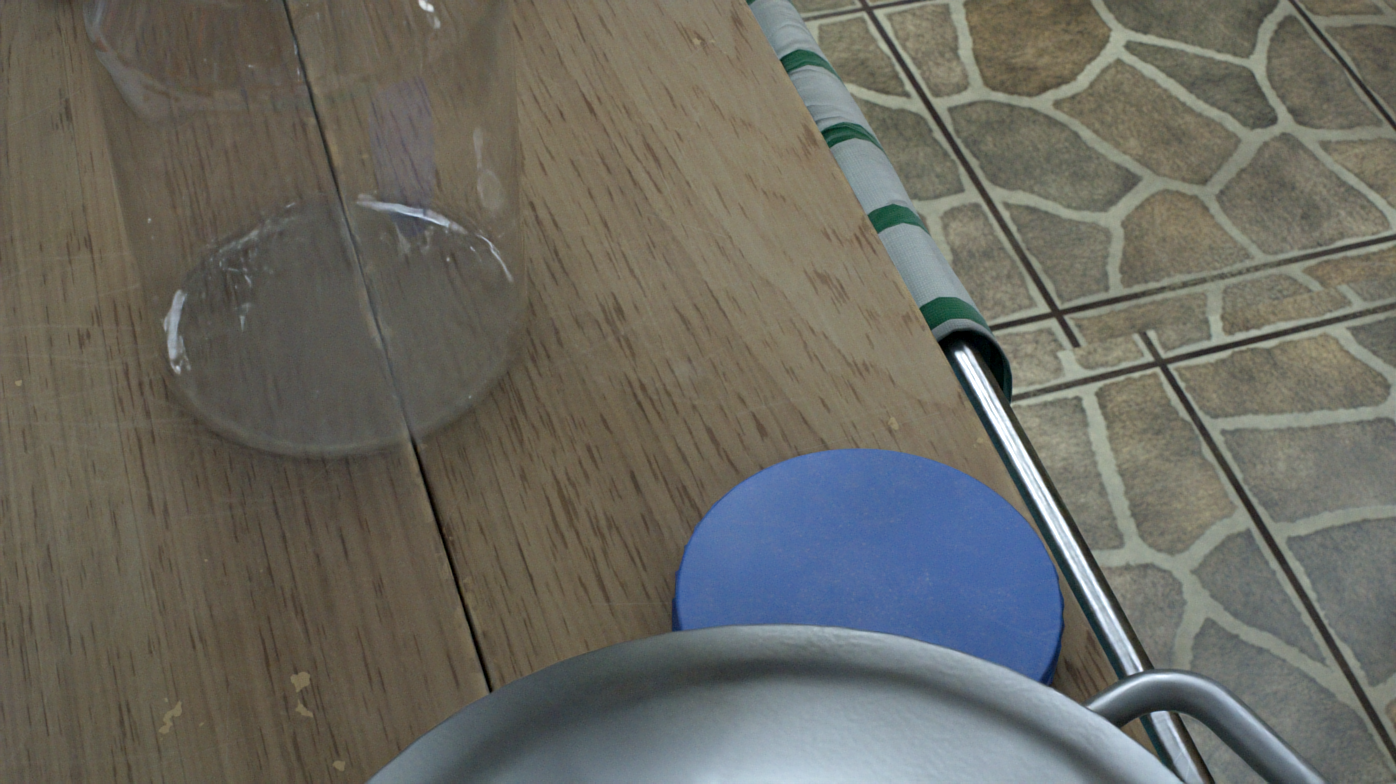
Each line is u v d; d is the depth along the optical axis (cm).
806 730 27.6
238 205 59.9
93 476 52.9
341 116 62.6
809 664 29.1
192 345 56.1
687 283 57.8
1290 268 181.3
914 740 27.5
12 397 54.8
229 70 64.1
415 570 51.0
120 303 57.2
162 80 63.8
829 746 27.3
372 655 49.3
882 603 48.5
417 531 51.9
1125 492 163.7
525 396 54.9
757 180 60.7
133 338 56.3
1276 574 158.2
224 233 59.1
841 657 29.4
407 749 28.4
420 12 66.1
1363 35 205.2
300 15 66.0
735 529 49.9
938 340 67.5
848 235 59.2
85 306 57.1
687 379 55.4
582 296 57.4
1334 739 147.8
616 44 65.0
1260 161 191.1
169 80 63.8
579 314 57.0
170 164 61.1
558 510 52.4
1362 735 147.9
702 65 64.3
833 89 75.8
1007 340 174.8
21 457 53.3
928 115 194.4
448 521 52.1
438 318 56.8
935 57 200.4
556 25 65.6
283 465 53.3
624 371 55.6
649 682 28.7
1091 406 169.9
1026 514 52.4
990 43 202.1
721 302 57.3
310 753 47.4
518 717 28.7
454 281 57.8
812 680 28.5
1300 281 180.2
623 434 54.1
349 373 55.4
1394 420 169.1
